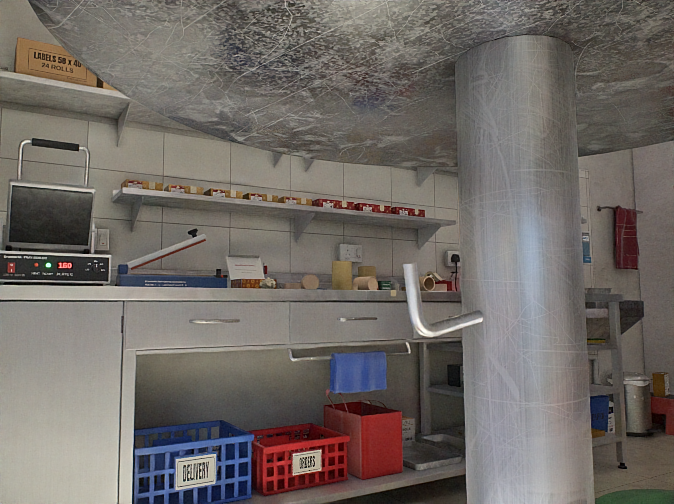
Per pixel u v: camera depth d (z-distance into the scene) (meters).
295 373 2.678
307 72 0.400
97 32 0.341
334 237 2.846
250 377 2.562
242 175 2.620
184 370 2.413
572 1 0.310
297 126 0.517
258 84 0.420
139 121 2.388
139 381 2.316
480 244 0.351
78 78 2.077
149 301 1.935
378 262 2.971
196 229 2.319
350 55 0.374
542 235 0.336
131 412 1.693
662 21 0.333
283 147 0.583
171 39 0.350
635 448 3.297
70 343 1.622
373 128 0.524
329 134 0.541
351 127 0.521
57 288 1.599
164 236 2.413
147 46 0.359
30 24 2.221
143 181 2.229
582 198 3.894
